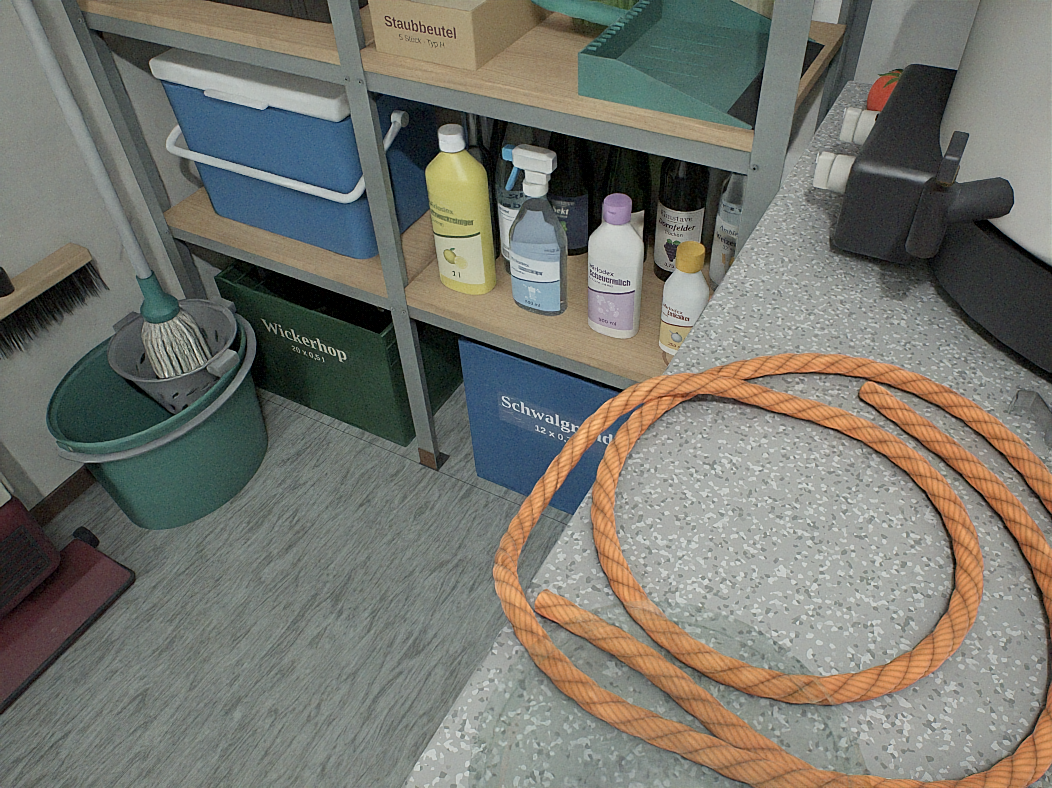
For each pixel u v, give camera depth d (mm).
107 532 1541
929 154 527
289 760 1228
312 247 1430
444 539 1498
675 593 396
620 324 1206
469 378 1408
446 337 1658
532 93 965
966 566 387
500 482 1573
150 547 1512
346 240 1372
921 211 457
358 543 1500
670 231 1248
